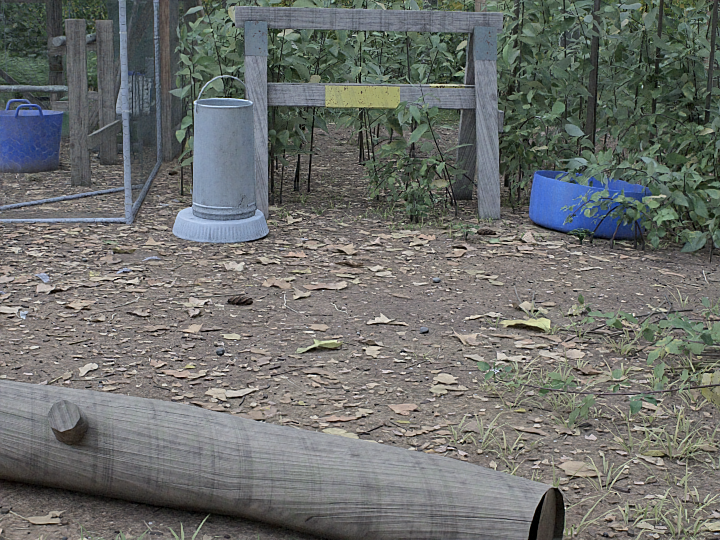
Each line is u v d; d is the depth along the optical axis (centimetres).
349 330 303.2
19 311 310.8
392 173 497.7
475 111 514.1
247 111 416.9
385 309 326.7
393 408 240.7
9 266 365.8
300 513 171.5
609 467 210.9
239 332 298.4
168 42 638.6
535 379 258.2
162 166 629.5
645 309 334.0
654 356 263.3
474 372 268.1
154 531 178.8
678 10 558.6
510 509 156.4
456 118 978.3
